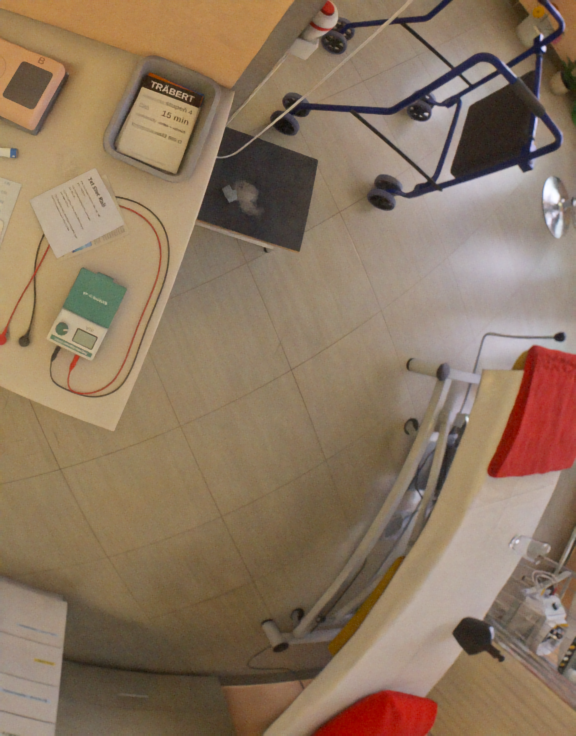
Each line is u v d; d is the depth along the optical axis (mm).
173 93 608
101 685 481
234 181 1210
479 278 1282
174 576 867
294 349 1217
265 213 1174
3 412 1124
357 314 1256
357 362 1188
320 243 1358
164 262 530
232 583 837
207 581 850
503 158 886
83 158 581
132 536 950
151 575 872
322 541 891
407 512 820
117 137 583
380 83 1613
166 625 745
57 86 600
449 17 1790
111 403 458
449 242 1348
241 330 1246
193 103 603
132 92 594
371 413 1106
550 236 1330
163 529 962
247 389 1168
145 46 614
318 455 1057
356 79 1615
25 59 590
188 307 1276
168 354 1216
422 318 1236
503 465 486
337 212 1401
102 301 487
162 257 532
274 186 1205
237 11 456
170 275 523
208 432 1111
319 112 1551
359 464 1025
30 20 664
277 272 1320
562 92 1570
